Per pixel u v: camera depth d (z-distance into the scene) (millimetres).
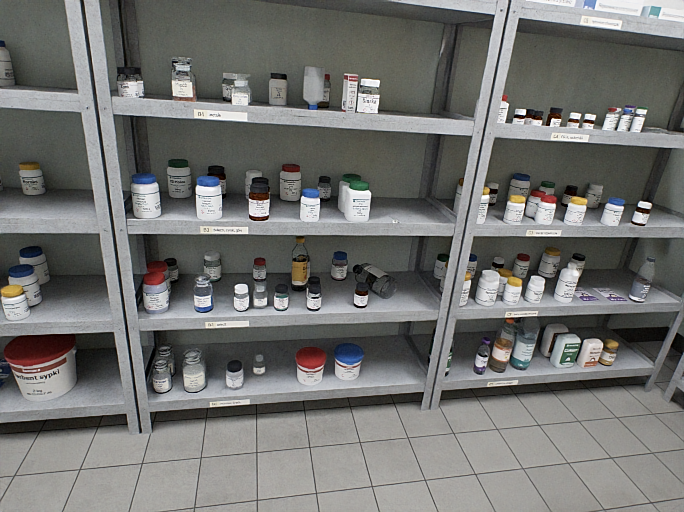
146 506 1427
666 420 2013
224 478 1545
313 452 1681
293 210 1647
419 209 1798
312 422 1820
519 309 1820
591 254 2294
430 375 1864
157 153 1681
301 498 1500
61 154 1618
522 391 2116
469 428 1864
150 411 1663
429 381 1877
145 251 1791
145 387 1612
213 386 1780
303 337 2148
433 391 1911
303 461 1639
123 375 1574
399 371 1969
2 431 1649
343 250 2002
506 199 2063
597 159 2073
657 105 2022
